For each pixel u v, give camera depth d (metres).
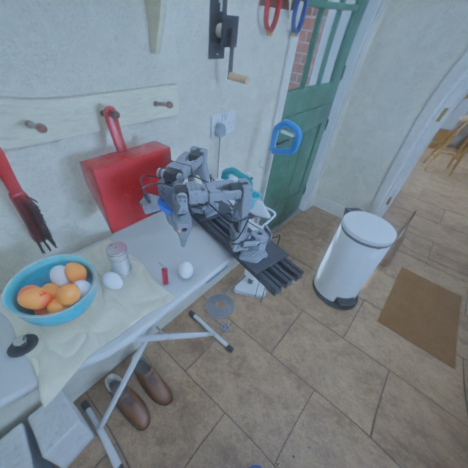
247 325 1.621
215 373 1.391
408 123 1.935
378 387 1.411
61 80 0.597
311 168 2.388
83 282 0.577
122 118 0.727
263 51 1.058
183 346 1.485
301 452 1.170
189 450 1.136
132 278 0.732
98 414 1.205
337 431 1.242
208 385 1.343
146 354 1.433
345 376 1.439
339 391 1.376
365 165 2.269
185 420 1.217
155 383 1.257
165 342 1.493
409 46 1.781
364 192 2.380
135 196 0.725
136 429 1.174
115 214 0.702
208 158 1.119
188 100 0.894
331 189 2.573
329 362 1.493
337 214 2.634
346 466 1.164
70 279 0.597
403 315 1.781
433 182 3.484
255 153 1.396
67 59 0.589
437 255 2.318
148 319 0.643
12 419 1.018
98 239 0.890
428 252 2.339
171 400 1.259
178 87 0.839
